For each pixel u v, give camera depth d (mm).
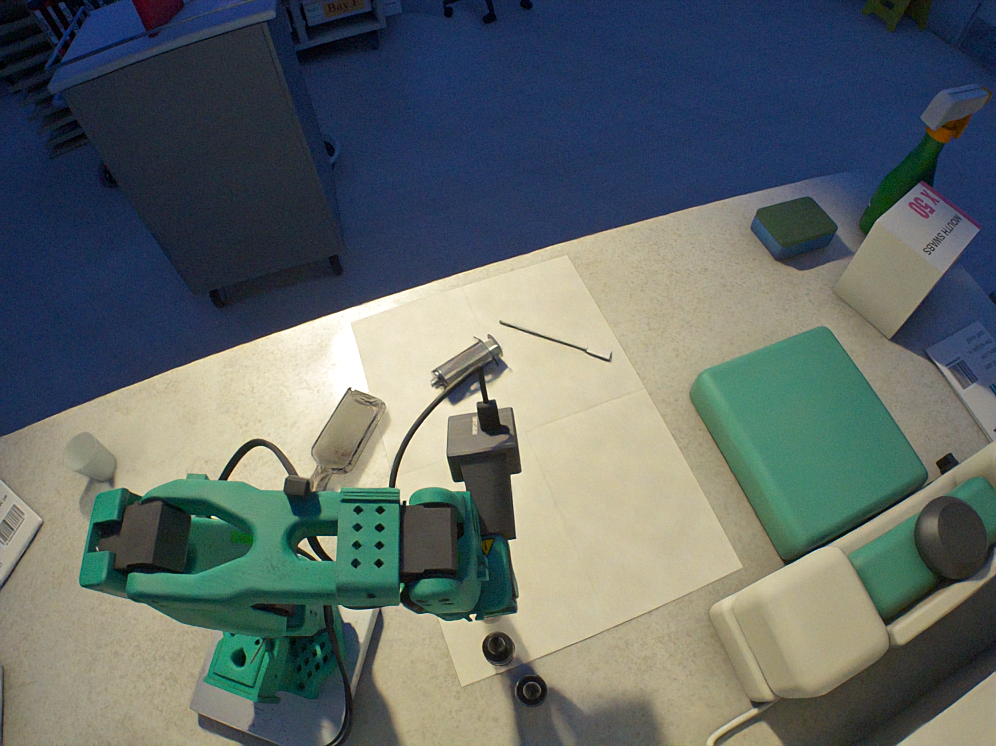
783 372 511
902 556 360
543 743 405
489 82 2434
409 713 419
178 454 542
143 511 239
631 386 565
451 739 408
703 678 424
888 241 520
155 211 1378
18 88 2100
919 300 523
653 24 2739
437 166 2123
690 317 608
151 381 589
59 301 1871
